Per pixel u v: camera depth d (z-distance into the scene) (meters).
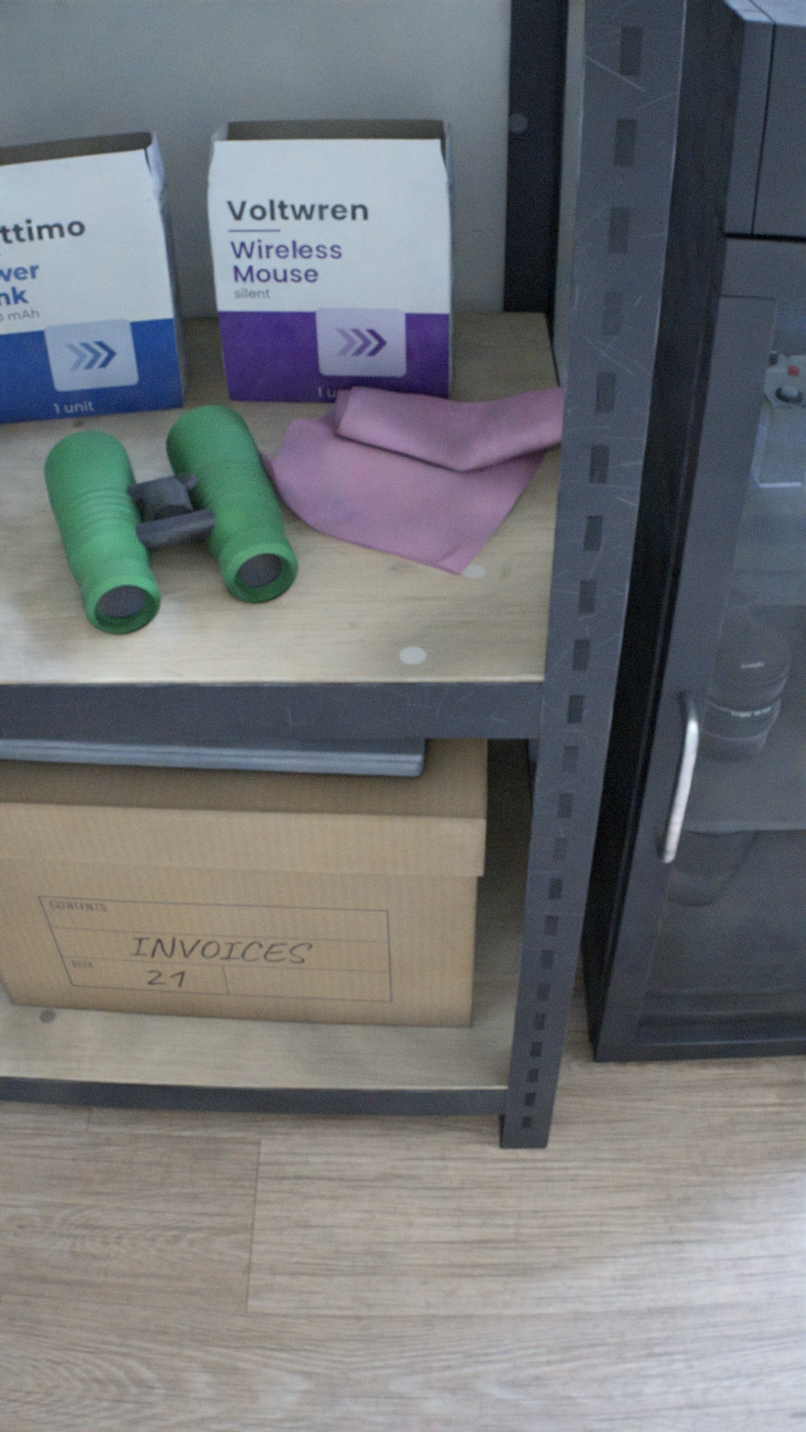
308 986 0.956
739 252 0.559
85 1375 0.863
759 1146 1.007
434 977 0.939
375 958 0.926
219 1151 1.014
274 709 0.672
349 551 0.741
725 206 0.544
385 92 0.875
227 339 0.840
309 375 0.855
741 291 0.573
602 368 0.528
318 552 0.741
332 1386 0.863
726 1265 0.929
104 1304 0.909
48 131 0.891
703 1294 0.911
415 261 0.790
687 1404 0.844
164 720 0.678
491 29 0.840
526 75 0.846
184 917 0.902
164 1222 0.964
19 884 0.886
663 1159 1.002
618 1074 1.064
